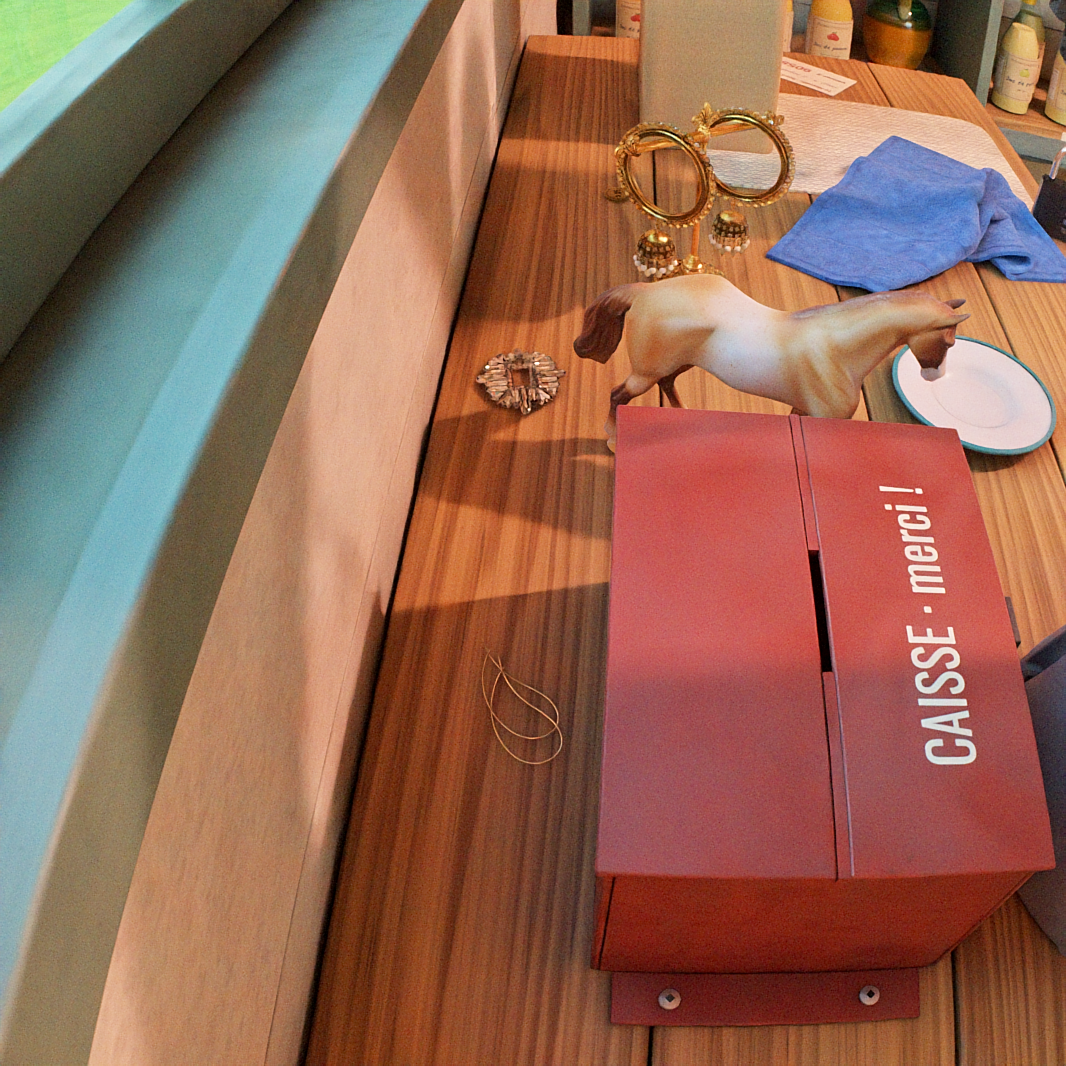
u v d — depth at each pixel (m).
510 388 0.648
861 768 0.329
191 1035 0.262
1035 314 0.723
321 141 0.357
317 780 0.410
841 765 0.330
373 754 0.477
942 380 0.653
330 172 0.340
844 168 0.871
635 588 0.384
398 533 0.565
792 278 0.744
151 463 0.240
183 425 0.249
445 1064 0.374
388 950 0.409
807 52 1.685
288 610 0.363
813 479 0.422
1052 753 0.403
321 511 0.402
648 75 0.836
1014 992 0.377
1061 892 0.383
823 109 0.966
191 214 0.324
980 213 0.762
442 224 0.643
